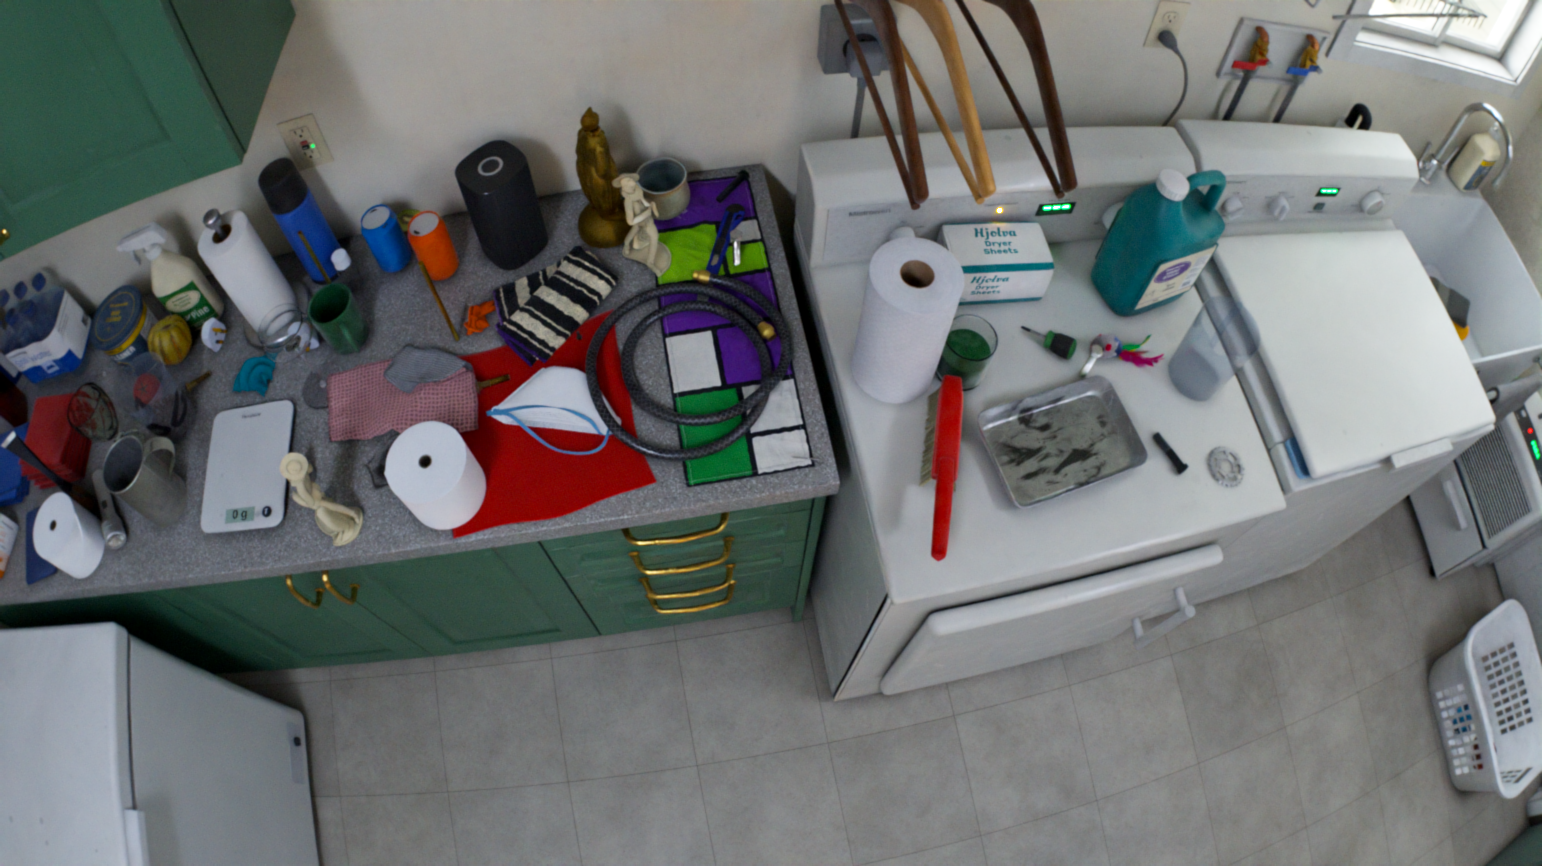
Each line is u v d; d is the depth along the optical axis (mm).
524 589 1530
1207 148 1321
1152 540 1179
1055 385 1292
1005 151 1280
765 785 1866
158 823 1088
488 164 1232
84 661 1085
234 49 777
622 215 1374
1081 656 2008
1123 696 1959
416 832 1769
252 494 1164
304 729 1862
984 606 1263
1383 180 1389
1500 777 1653
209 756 1344
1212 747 1889
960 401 1206
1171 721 1925
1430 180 1664
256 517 1147
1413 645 1986
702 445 1238
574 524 1181
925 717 1943
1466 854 1653
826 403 1425
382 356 1299
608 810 1827
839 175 1243
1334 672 1964
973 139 899
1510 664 1780
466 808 1807
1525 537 1870
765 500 1224
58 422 1149
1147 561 1325
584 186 1322
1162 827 1800
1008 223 1321
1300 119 1546
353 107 1165
